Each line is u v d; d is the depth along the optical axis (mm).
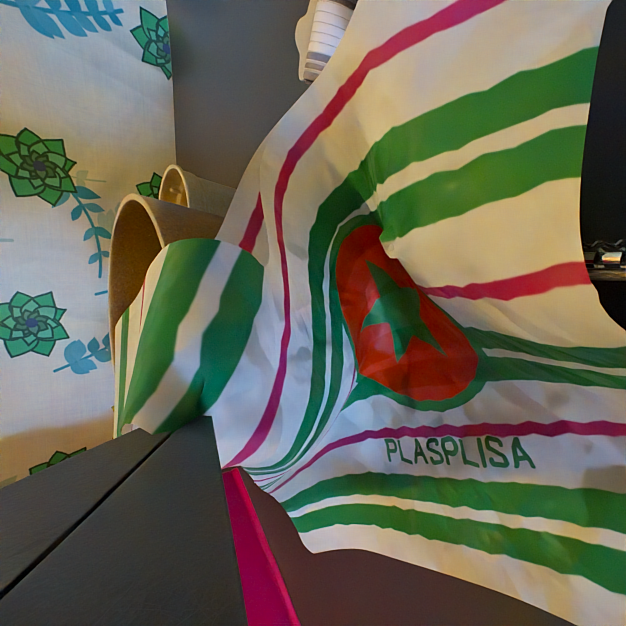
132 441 86
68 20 542
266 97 406
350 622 357
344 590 361
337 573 367
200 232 206
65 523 56
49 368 563
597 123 188
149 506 60
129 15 575
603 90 186
